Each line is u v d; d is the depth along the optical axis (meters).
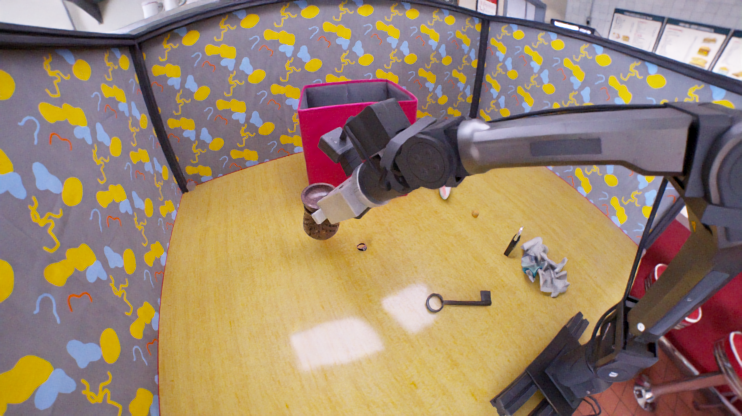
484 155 0.189
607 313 0.200
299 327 0.393
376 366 0.342
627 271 0.416
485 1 1.448
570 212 0.625
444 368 0.332
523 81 0.792
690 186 0.061
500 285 0.453
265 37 0.561
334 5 0.580
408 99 0.568
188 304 0.395
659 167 0.079
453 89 1.005
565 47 0.539
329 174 0.583
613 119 0.098
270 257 0.515
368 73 0.801
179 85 0.509
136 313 0.278
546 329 0.356
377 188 0.301
